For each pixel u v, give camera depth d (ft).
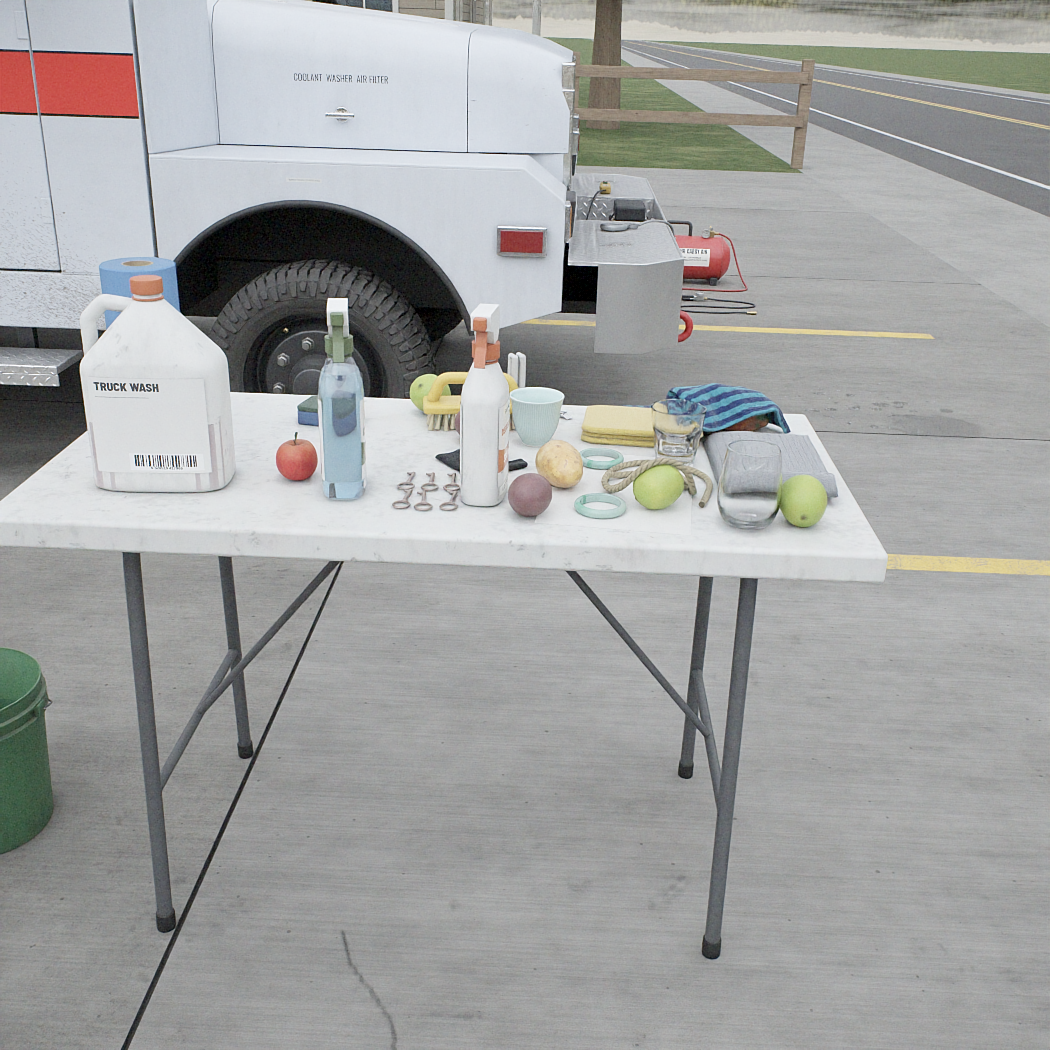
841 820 7.066
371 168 10.511
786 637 9.205
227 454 5.304
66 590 9.590
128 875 6.426
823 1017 5.638
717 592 9.914
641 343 10.799
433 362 11.660
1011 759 7.724
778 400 15.225
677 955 5.990
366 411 6.459
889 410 14.958
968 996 5.790
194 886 6.365
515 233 10.599
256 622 9.176
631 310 10.662
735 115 41.676
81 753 7.476
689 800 7.206
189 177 10.600
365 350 11.461
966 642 9.217
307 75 11.245
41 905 6.189
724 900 6.381
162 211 10.731
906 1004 5.730
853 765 7.607
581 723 7.973
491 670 8.596
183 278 11.756
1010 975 5.929
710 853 6.745
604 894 6.397
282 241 12.479
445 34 11.259
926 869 6.671
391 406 6.557
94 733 7.689
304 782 7.261
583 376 16.011
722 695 8.366
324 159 10.581
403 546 4.928
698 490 5.487
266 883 6.399
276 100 11.348
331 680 8.398
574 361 16.726
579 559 4.923
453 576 10.051
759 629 9.316
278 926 6.097
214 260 12.758
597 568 4.937
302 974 5.795
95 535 4.959
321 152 11.149
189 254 11.419
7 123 10.467
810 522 5.037
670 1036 5.504
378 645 8.893
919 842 6.894
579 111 41.810
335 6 12.678
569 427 6.304
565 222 10.722
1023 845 6.897
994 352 17.946
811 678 8.626
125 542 4.967
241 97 11.348
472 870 6.548
